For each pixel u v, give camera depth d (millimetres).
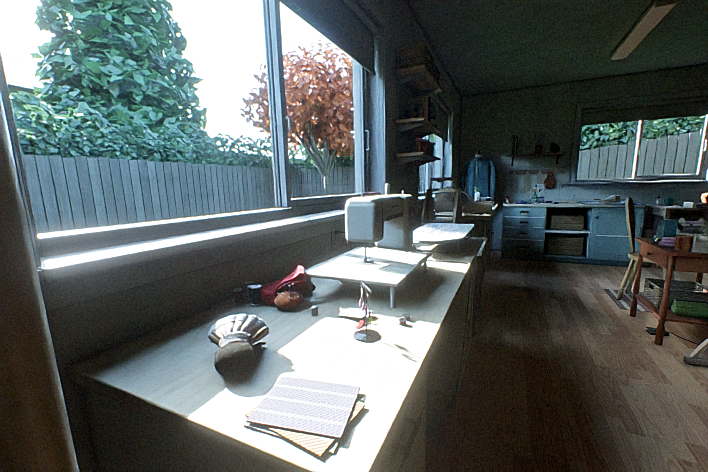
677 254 1972
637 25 2752
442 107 3912
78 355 647
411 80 2376
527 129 4682
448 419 1489
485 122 4900
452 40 3035
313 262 1422
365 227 1001
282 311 866
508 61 3597
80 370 603
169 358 638
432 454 1299
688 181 4005
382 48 2012
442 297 944
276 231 1113
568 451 1297
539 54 3420
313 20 1388
